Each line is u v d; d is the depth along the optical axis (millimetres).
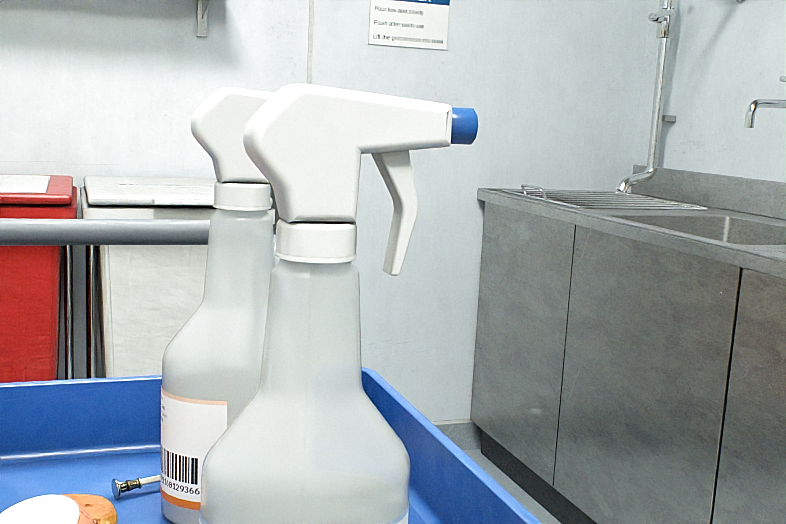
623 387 2157
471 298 2955
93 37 2426
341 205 328
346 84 2685
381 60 2708
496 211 2795
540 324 2538
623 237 2150
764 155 2491
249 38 2565
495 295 2808
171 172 2559
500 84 2853
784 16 2416
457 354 2974
